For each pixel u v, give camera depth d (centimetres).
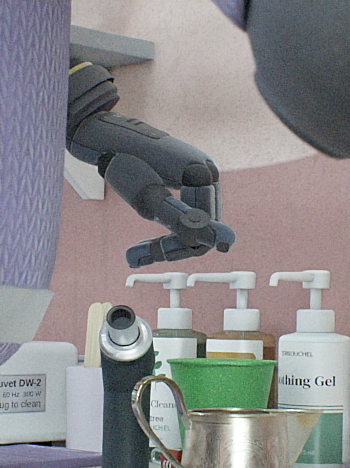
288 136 121.8
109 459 97.5
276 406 118.3
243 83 126.0
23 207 56.9
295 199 120.7
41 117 58.0
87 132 80.8
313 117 35.7
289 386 107.9
